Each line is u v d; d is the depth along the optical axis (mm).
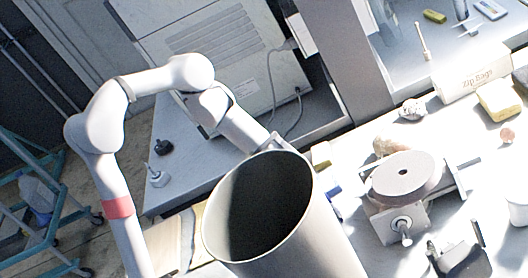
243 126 1116
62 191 3152
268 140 1133
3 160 4273
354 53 1375
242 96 1603
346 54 1372
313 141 1546
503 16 1576
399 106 1548
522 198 1023
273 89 1547
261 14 1471
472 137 1308
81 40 3886
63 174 4070
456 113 1390
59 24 3786
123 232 988
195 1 1409
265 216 1045
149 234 1482
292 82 1616
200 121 1117
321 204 889
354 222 1255
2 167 4307
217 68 1531
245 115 1125
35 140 4238
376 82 1442
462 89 1412
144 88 978
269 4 1509
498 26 1550
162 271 1357
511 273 1017
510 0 1621
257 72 1569
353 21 1323
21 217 3079
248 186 1007
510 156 1222
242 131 1117
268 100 1632
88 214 3320
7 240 2979
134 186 3596
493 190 1172
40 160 4154
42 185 3078
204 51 1491
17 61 3852
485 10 1606
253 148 1132
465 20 1600
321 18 1299
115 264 3096
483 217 1131
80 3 3742
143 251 1020
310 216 847
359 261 1068
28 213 3108
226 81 1563
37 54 3856
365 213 1262
